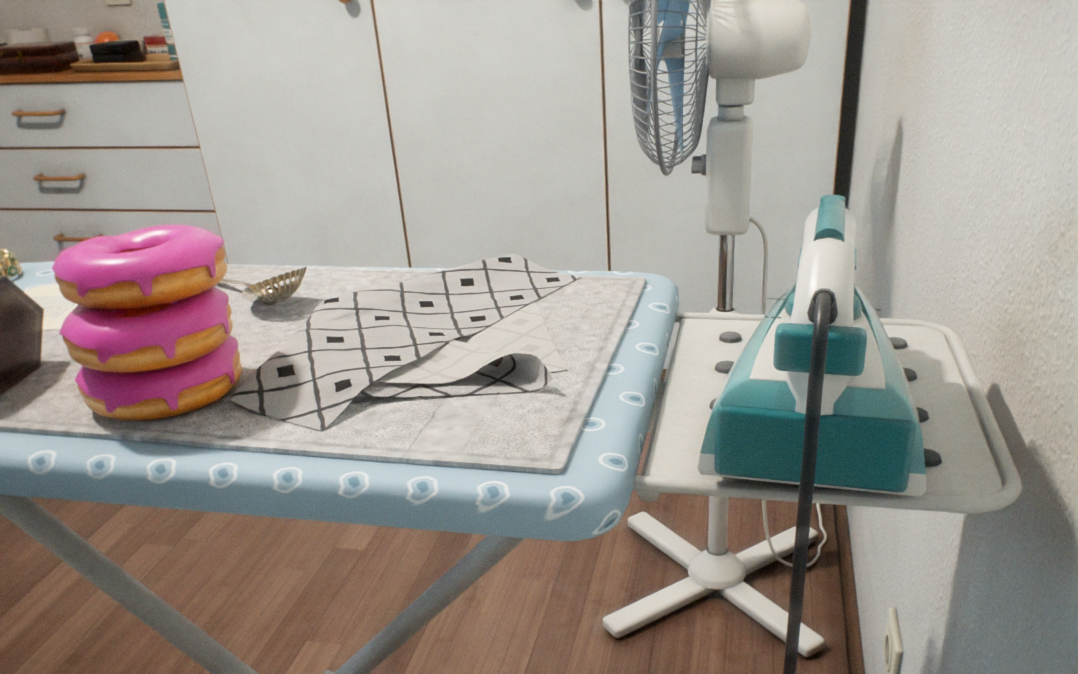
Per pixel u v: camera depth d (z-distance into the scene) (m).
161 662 1.587
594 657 1.549
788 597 1.661
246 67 2.187
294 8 2.097
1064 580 0.551
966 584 0.795
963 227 0.877
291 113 2.221
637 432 0.579
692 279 2.227
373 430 0.577
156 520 1.977
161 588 1.769
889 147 1.438
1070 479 0.549
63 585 1.791
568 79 2.056
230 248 2.436
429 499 0.524
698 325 0.762
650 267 2.233
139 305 0.569
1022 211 0.680
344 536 1.892
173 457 0.566
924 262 1.078
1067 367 0.565
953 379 0.654
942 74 1.024
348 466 0.547
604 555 1.795
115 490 0.568
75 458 0.572
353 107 2.183
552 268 2.285
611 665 1.530
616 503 0.519
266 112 2.232
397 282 0.817
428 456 0.545
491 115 2.129
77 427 0.599
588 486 0.516
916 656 1.006
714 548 1.647
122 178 2.567
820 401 0.439
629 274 0.819
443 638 1.607
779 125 2.016
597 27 1.991
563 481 0.521
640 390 0.621
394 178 2.250
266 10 2.112
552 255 2.268
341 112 2.195
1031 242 0.653
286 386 0.623
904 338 0.720
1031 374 0.638
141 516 1.994
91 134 2.519
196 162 2.498
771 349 0.532
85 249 0.574
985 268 0.783
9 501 0.812
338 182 2.284
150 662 1.588
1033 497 0.619
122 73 2.420
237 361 0.631
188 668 1.571
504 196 2.218
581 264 2.264
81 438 0.594
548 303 0.755
